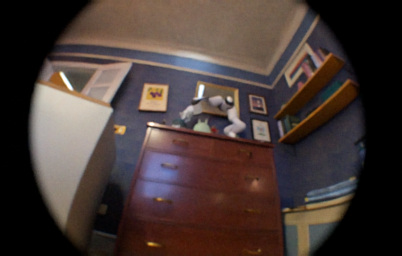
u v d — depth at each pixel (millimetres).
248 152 1123
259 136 1833
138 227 774
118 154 1470
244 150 1075
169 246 750
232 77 2328
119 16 2040
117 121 1658
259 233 843
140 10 1964
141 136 1610
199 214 859
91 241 1036
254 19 1933
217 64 2490
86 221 685
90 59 2136
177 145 1065
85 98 592
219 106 1783
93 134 549
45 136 462
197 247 767
